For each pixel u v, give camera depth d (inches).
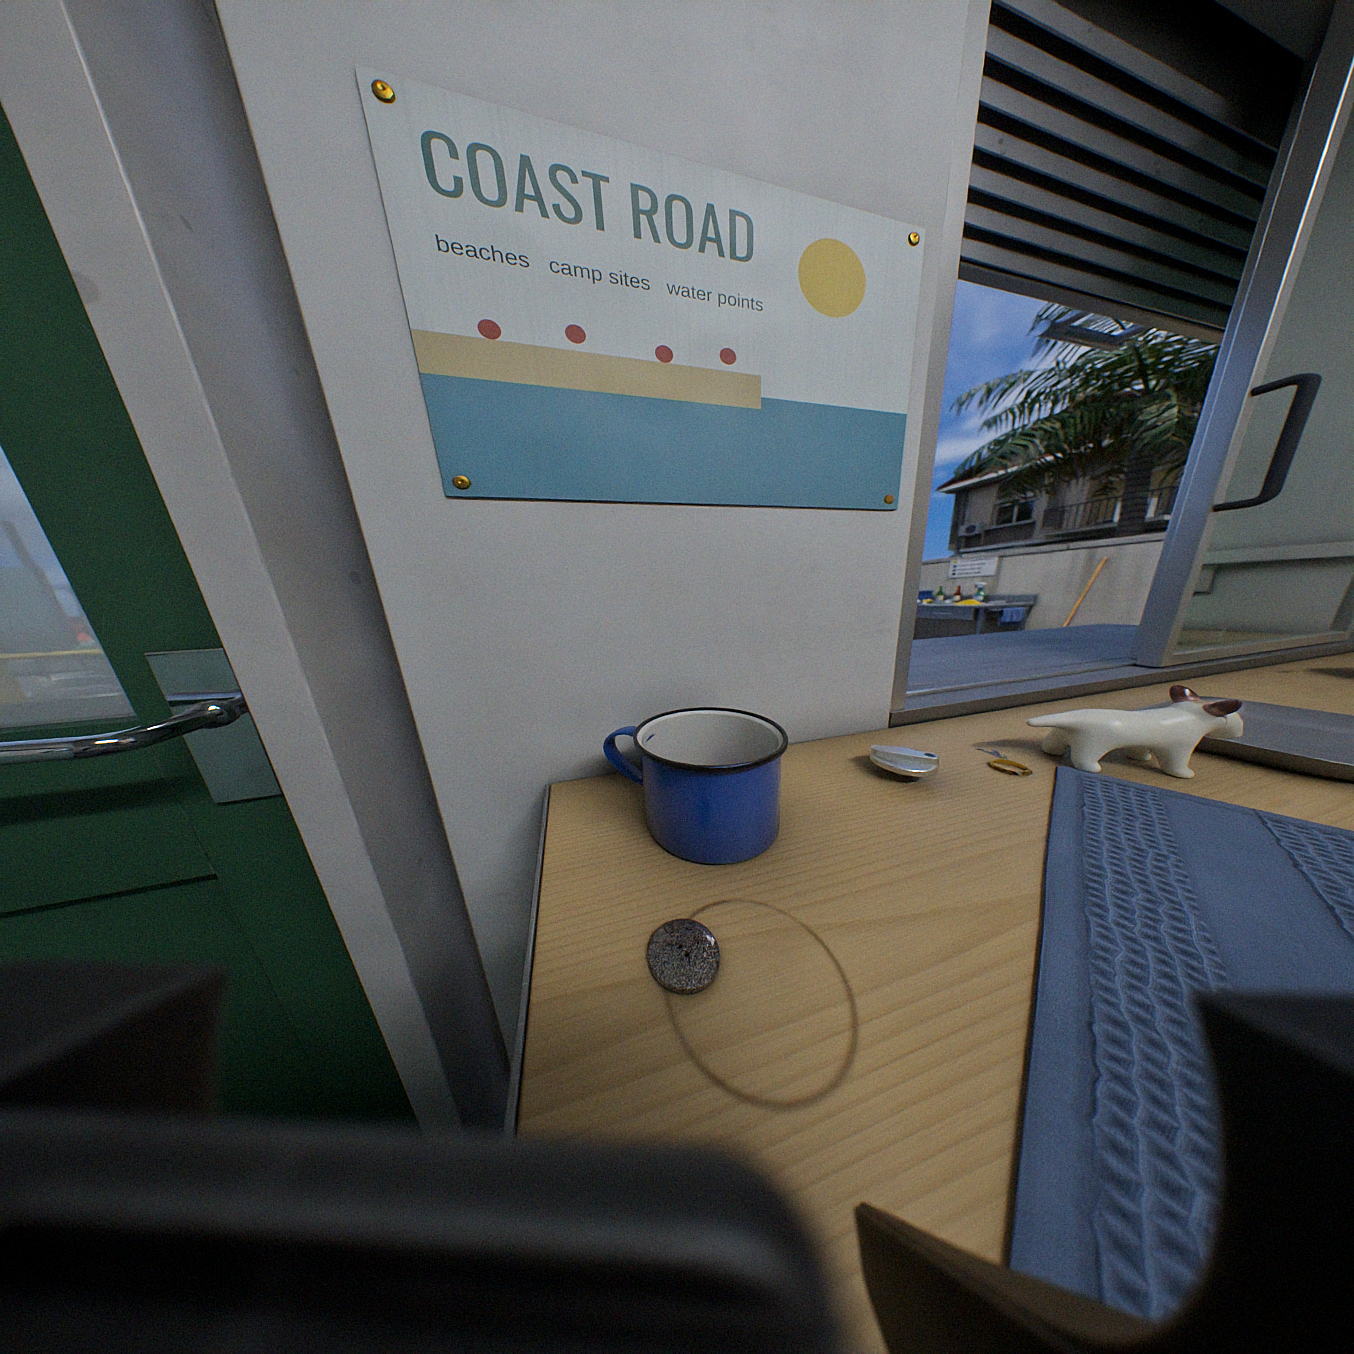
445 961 12.14
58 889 9.41
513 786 10.28
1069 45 12.89
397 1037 10.36
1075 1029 4.19
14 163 6.59
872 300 9.60
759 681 11.66
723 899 6.25
